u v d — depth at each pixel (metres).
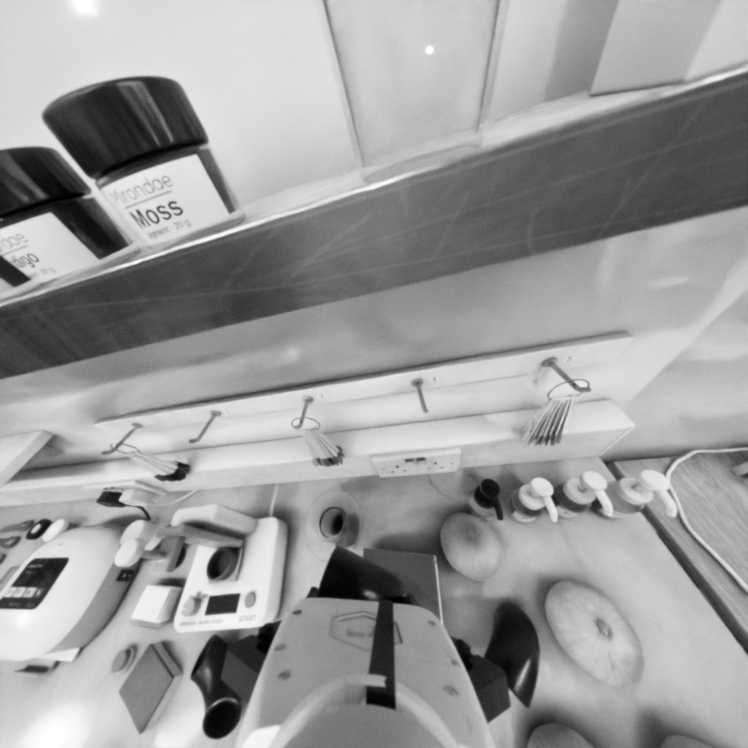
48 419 0.411
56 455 0.499
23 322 0.078
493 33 0.123
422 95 0.139
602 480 0.312
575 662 0.280
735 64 0.072
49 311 0.075
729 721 0.252
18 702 0.408
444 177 0.050
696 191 0.052
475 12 0.119
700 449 0.525
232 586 0.398
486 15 0.119
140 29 0.123
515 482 0.447
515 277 0.220
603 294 0.232
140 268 0.065
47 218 0.096
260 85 0.136
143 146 0.077
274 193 0.174
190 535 0.338
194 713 0.349
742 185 0.051
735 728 0.249
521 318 0.253
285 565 0.448
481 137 0.106
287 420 0.410
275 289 0.069
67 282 0.068
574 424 0.344
